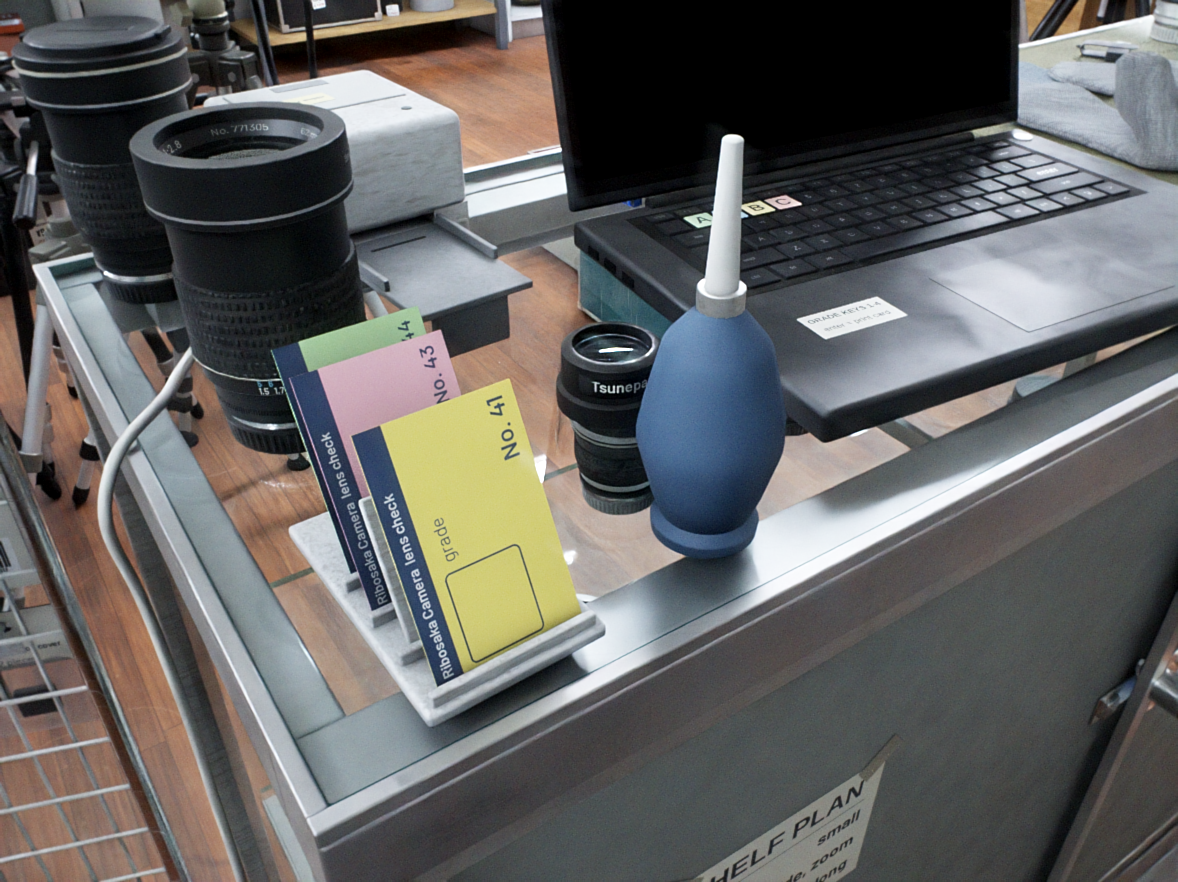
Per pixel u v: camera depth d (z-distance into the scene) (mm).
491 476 319
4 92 1426
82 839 1307
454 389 352
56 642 614
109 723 588
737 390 330
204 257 371
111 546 431
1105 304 495
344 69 4394
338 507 332
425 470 308
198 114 394
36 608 597
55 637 612
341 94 556
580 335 417
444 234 544
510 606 324
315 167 362
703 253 544
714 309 327
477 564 317
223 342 389
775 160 636
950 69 679
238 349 389
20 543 565
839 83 642
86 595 1682
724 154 303
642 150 592
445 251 526
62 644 616
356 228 529
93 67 463
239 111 401
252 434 421
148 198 364
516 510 324
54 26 493
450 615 313
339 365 331
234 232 363
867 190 620
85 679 567
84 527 1829
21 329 1821
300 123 400
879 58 651
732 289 326
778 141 633
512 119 3796
